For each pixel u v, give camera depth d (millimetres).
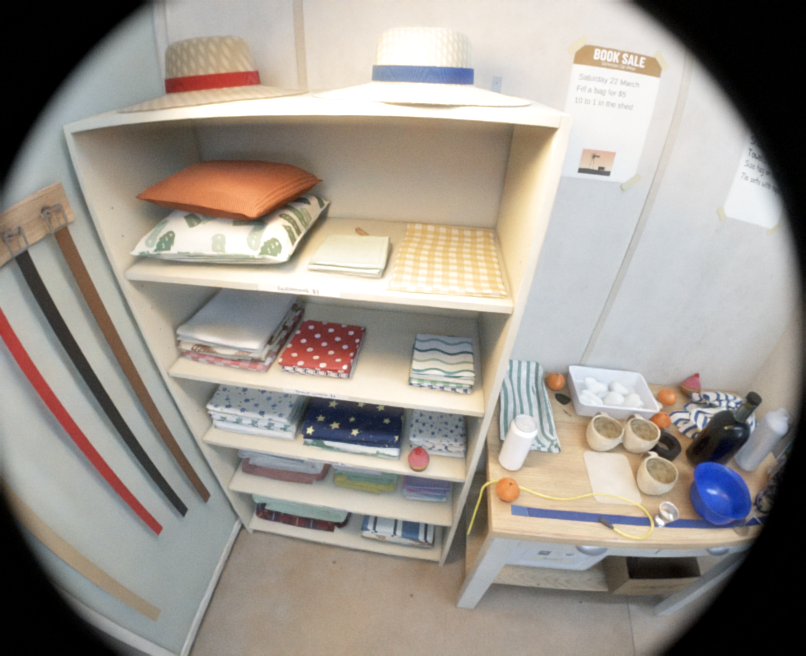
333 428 1061
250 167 793
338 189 970
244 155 944
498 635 1257
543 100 776
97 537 765
